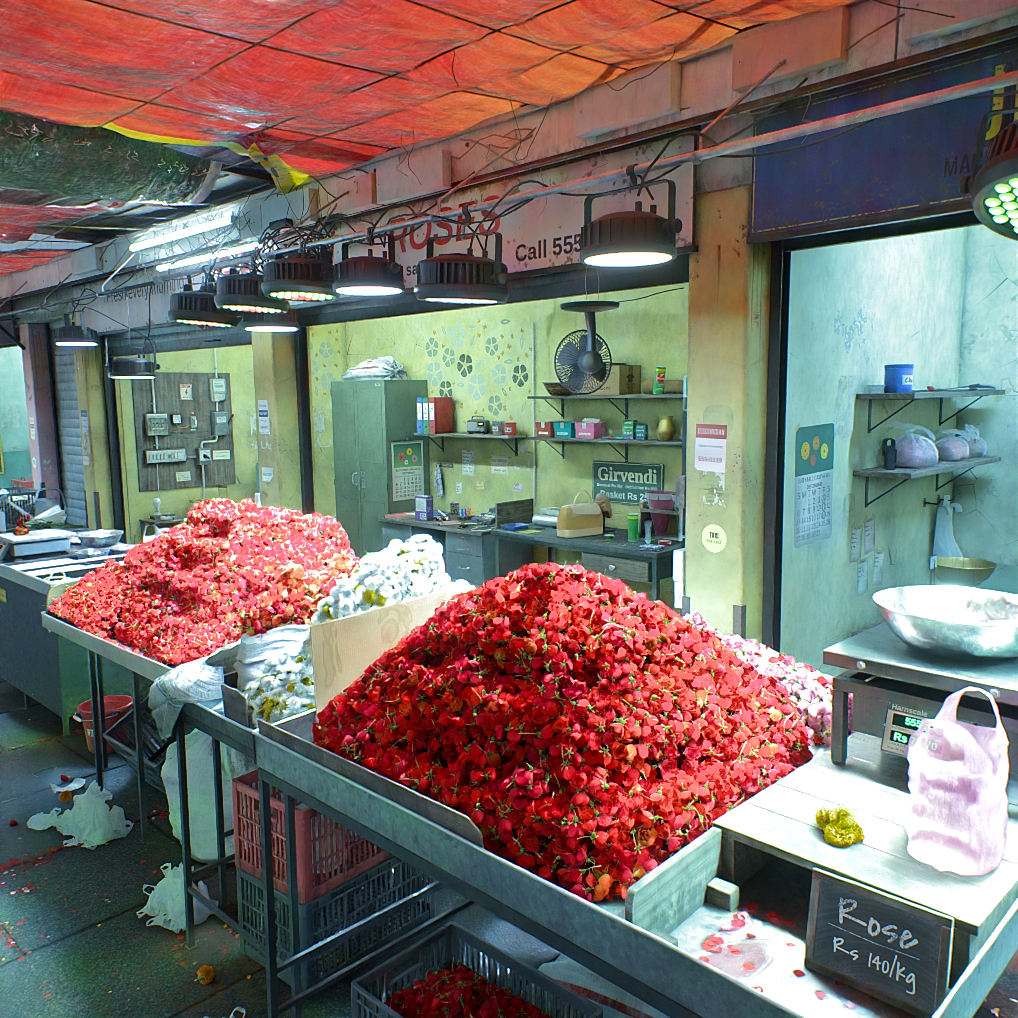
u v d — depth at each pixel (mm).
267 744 2162
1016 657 1786
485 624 2033
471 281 2557
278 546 3562
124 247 5379
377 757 1903
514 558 6854
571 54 2514
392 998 2367
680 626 2042
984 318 4141
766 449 3045
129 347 6640
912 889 1415
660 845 1643
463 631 1997
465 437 7468
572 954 1494
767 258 2953
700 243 2990
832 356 3335
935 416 4086
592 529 6084
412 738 1895
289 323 3831
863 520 3642
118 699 4711
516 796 1654
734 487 2989
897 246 3648
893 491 3828
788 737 1941
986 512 4214
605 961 1445
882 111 1782
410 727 1905
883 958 1340
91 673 3870
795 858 1521
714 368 2998
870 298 3517
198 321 3704
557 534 6073
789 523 3208
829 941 1393
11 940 3010
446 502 7726
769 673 2285
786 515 3188
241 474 7884
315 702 2314
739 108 2468
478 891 1653
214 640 3242
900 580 3958
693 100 2573
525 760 1776
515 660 1904
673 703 1821
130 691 5003
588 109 2771
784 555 3201
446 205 3804
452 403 7540
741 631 3025
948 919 1287
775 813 1664
